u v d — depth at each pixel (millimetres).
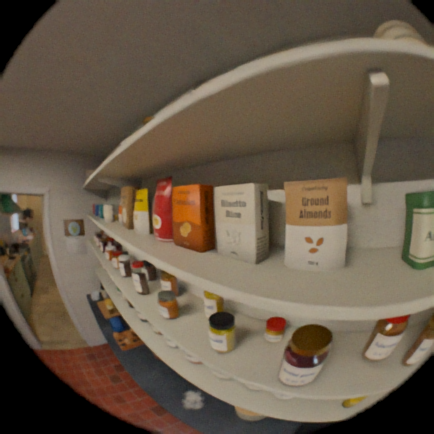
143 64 457
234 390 255
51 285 1513
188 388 364
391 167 267
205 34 369
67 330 750
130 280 649
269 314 421
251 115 240
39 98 307
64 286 879
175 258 338
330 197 251
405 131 206
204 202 405
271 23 319
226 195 363
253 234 311
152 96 693
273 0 223
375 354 113
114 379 433
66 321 913
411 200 164
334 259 230
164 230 485
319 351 145
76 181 1239
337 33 294
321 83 147
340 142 344
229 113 233
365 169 257
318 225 250
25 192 658
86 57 290
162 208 495
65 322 876
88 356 559
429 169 194
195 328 384
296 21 293
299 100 190
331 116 223
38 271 1620
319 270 238
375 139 184
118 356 457
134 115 843
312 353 147
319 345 156
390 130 224
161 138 311
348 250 306
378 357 102
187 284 638
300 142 361
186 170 650
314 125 264
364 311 108
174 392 308
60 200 1060
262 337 340
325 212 249
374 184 294
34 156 756
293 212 283
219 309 424
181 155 450
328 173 363
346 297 142
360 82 125
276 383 158
